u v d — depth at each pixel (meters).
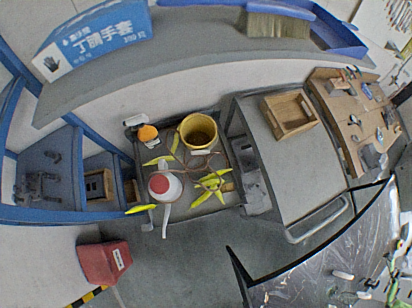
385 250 0.382
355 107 0.651
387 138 0.588
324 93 0.667
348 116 0.625
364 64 0.230
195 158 0.783
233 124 1.084
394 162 1.358
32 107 0.346
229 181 0.746
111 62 0.185
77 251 0.737
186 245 1.185
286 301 0.407
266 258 1.126
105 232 1.196
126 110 0.623
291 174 0.572
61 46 0.138
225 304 0.977
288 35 0.208
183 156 0.778
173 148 0.766
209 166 0.735
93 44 0.168
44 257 0.457
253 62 0.558
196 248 1.176
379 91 0.751
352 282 0.370
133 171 1.248
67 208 0.411
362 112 0.643
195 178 0.752
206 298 1.007
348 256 0.442
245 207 0.988
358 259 0.421
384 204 0.504
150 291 1.020
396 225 0.424
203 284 1.060
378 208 0.503
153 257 1.142
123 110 0.616
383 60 0.515
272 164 0.586
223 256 1.150
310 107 0.595
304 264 0.466
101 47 0.180
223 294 1.019
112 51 0.195
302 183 0.558
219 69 0.562
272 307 0.402
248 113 0.658
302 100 0.630
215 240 1.198
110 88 0.183
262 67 0.596
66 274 0.554
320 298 0.380
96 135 0.658
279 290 0.433
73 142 0.501
